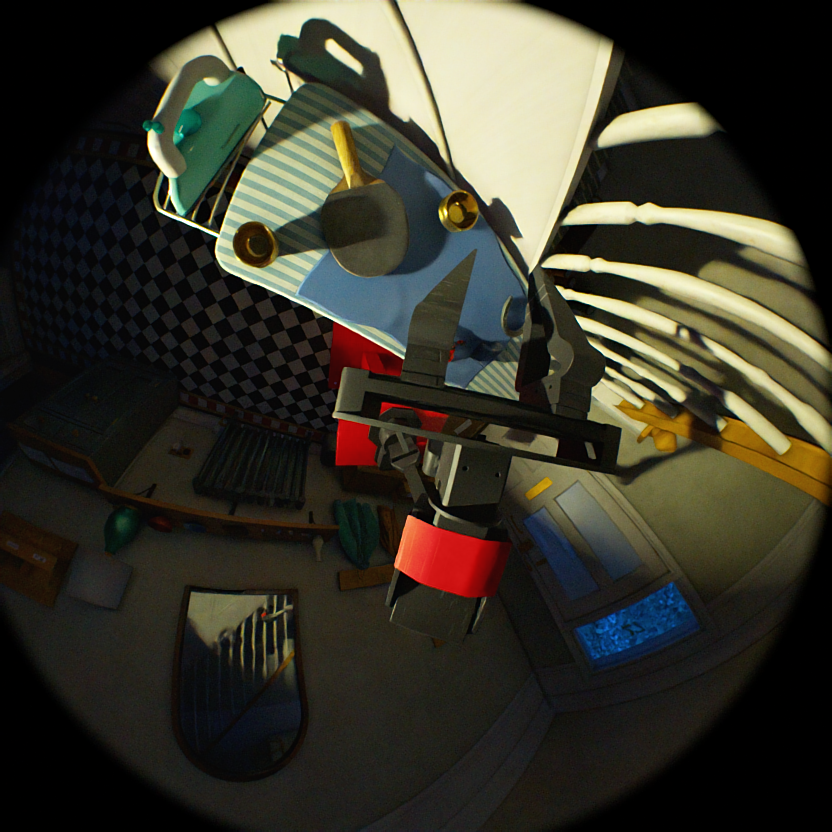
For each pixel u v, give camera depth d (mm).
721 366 365
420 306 69
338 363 1229
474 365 507
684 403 224
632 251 482
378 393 81
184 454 867
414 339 74
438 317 67
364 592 961
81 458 290
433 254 302
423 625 79
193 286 651
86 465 312
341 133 122
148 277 500
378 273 297
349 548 1031
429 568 81
